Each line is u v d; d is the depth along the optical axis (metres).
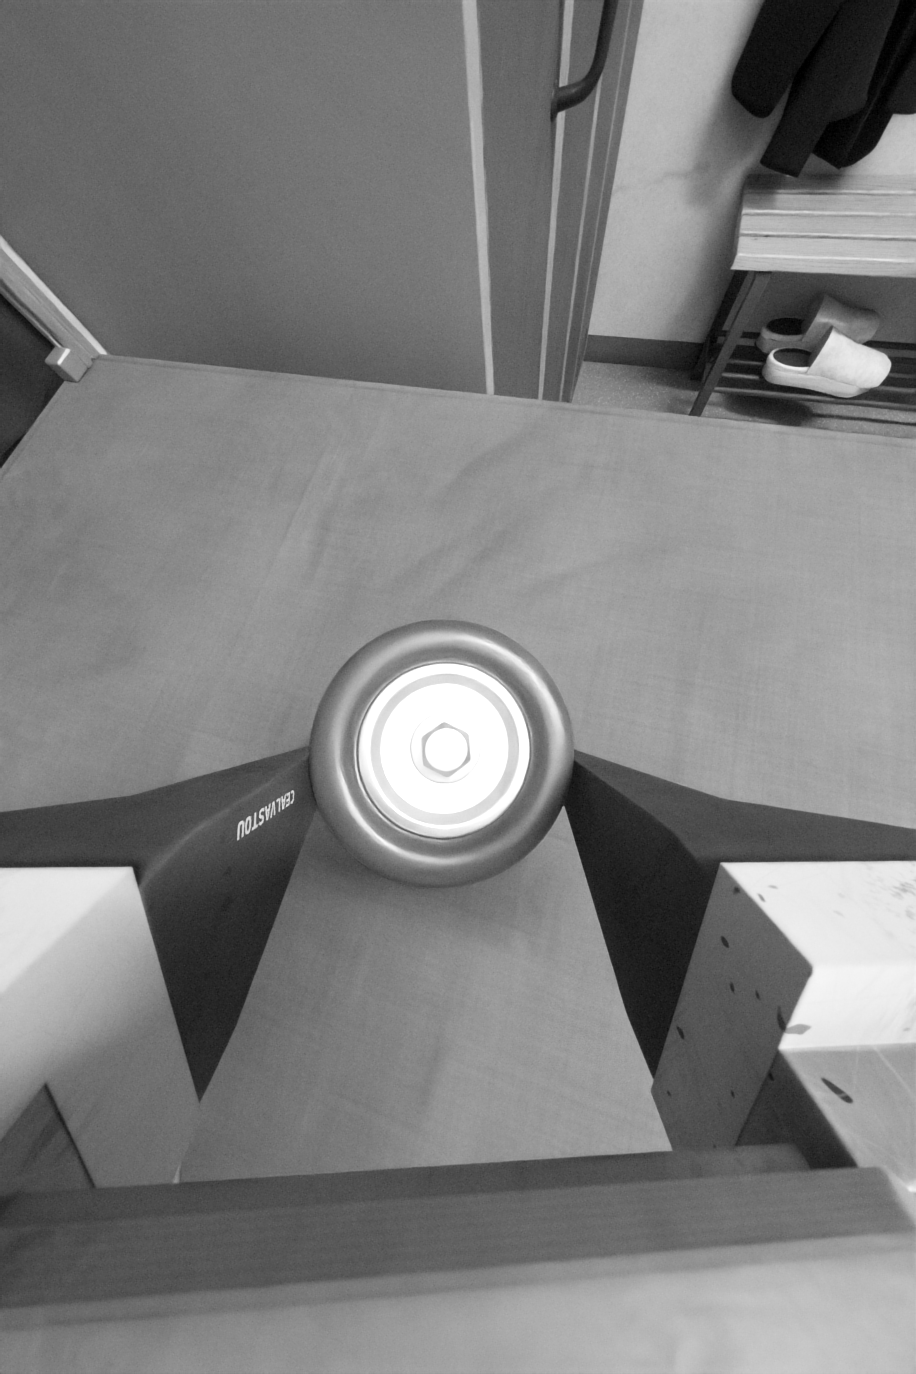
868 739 0.205
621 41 0.602
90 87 0.235
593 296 1.153
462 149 0.218
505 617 0.246
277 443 0.311
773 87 0.745
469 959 0.194
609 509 0.262
